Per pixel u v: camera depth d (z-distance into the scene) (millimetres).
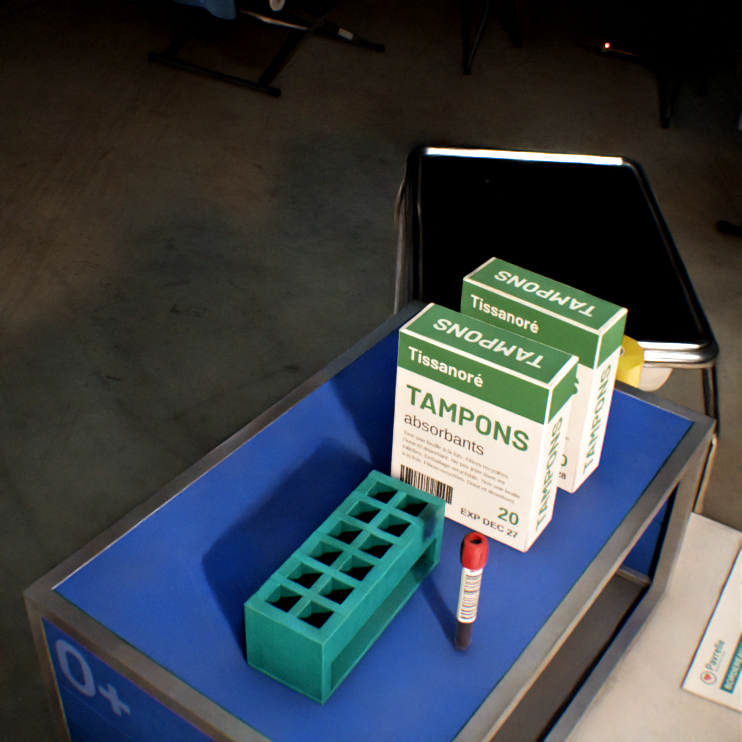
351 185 3510
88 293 2893
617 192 1749
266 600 664
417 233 1583
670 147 3899
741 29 5269
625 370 1021
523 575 769
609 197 1732
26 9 5112
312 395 944
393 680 685
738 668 958
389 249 3156
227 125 3904
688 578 1062
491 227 1625
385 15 5129
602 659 954
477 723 656
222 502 824
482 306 825
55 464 2294
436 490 812
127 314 2811
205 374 2599
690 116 4179
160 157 3651
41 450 2331
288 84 4281
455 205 1683
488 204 1691
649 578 1042
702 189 3602
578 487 853
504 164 1823
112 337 2718
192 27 4502
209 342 2716
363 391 952
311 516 815
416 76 4411
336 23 4992
